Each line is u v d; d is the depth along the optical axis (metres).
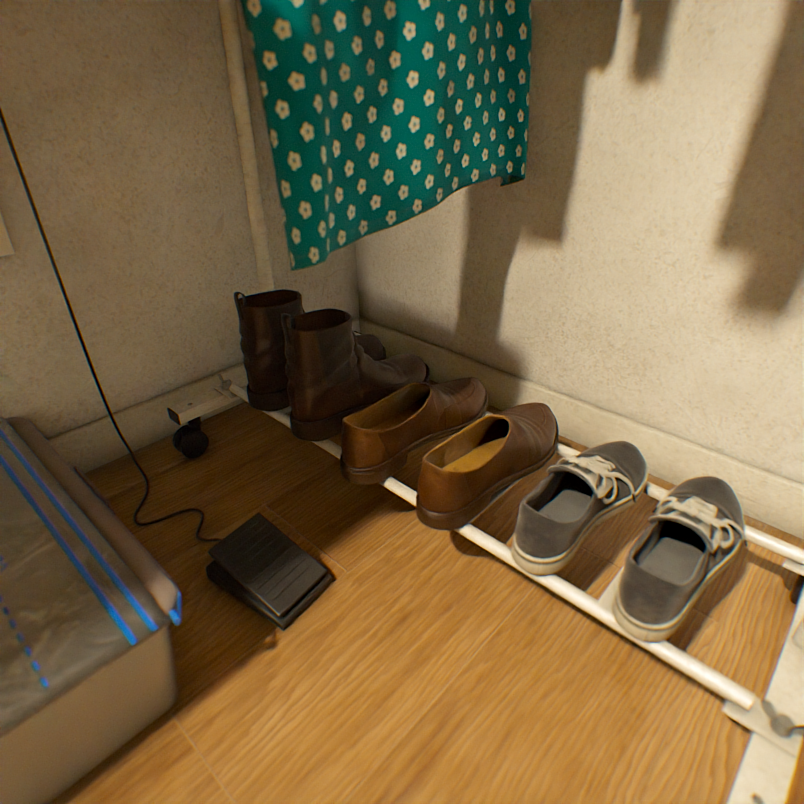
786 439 0.751
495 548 0.617
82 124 0.750
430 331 1.142
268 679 0.601
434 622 0.662
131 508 0.838
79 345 0.846
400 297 1.165
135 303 0.888
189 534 0.790
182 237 0.907
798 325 0.690
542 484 0.610
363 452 0.680
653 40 0.680
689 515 0.545
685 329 0.787
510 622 0.661
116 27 0.740
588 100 0.758
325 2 0.483
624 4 0.687
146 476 0.896
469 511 0.636
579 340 0.911
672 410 0.847
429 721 0.561
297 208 0.530
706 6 0.632
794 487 0.757
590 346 0.901
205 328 0.997
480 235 0.966
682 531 0.612
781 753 0.445
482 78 0.682
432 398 0.762
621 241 0.801
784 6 0.588
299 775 0.518
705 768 0.522
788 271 0.676
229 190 0.940
